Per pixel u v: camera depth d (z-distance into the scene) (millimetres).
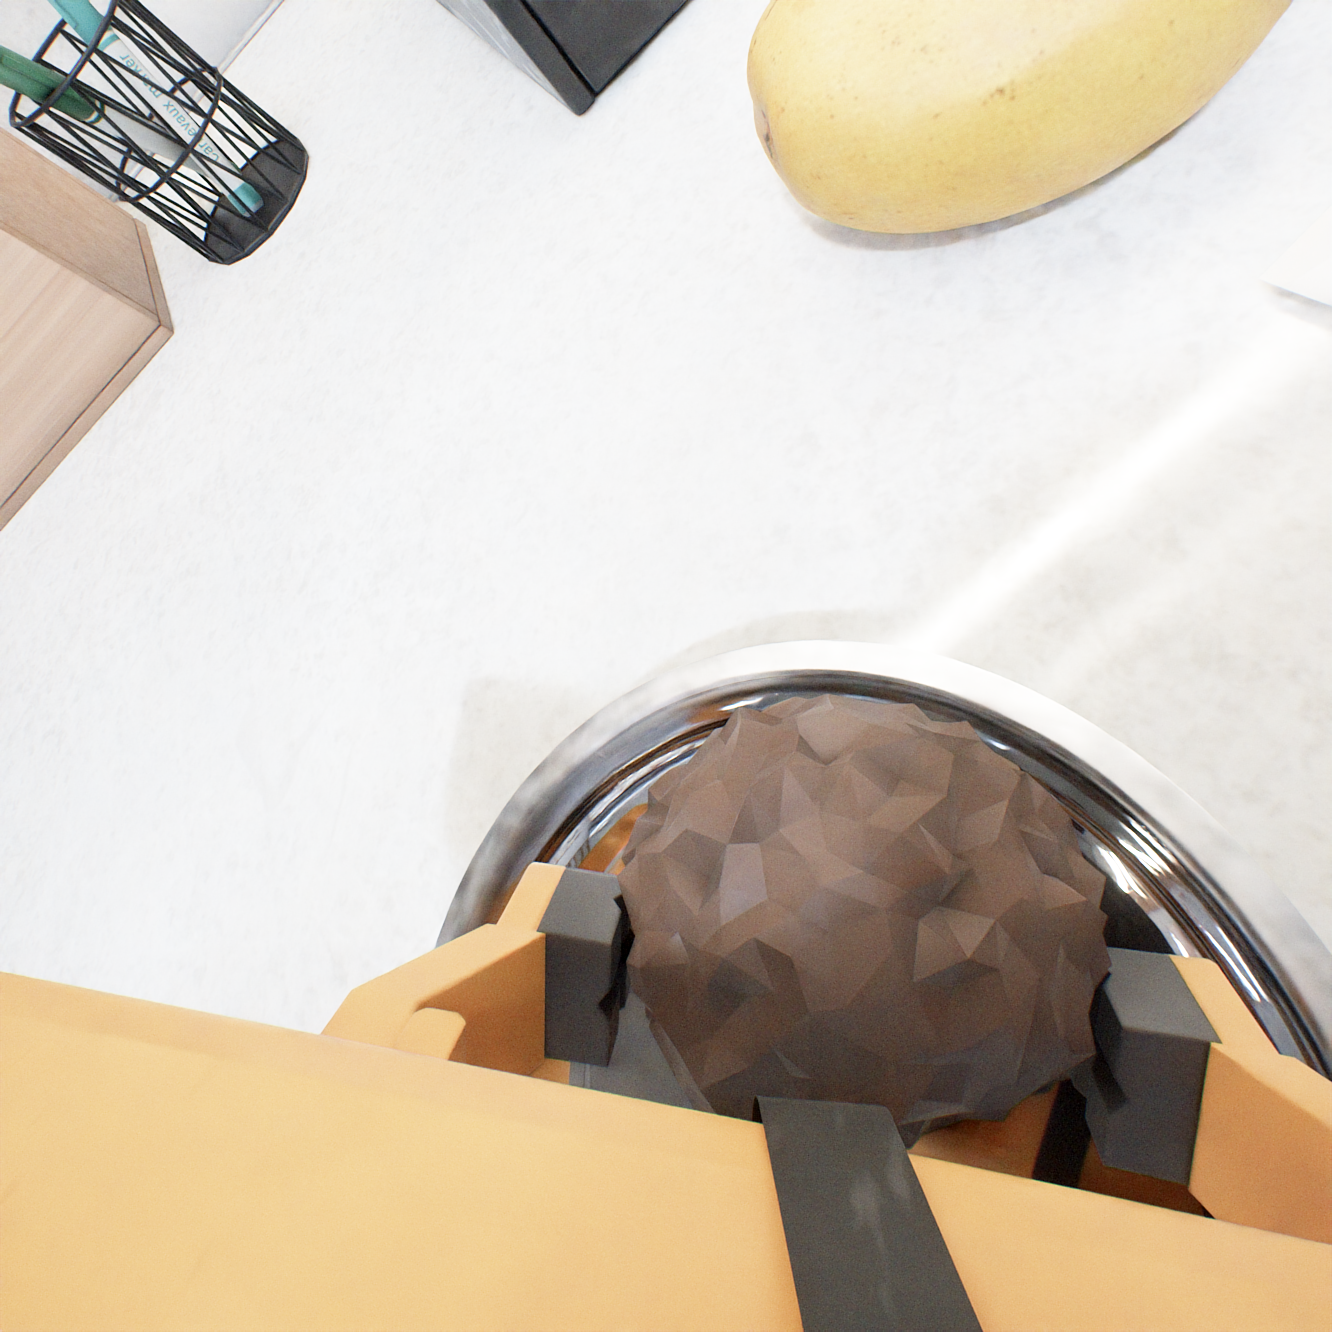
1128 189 197
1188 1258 64
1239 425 167
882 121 178
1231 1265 64
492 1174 69
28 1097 75
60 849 329
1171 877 128
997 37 165
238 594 327
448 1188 68
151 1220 65
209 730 306
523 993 110
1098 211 199
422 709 255
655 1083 167
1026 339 197
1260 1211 92
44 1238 64
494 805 229
